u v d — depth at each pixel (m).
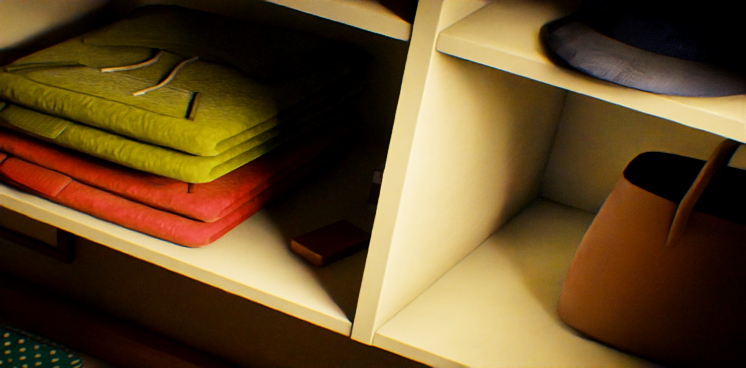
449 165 1.267
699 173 1.172
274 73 1.426
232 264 1.380
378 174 1.450
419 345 1.300
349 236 1.412
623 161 1.473
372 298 1.287
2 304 2.035
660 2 1.073
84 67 1.428
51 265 1.984
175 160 1.332
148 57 1.463
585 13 1.134
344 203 1.493
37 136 1.401
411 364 1.770
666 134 1.433
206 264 1.376
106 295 1.964
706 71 1.073
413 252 1.297
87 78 1.405
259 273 1.372
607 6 1.104
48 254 1.949
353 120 1.542
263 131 1.374
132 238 1.401
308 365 1.855
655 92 1.029
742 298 1.224
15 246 1.998
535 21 1.140
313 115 1.441
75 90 1.376
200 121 1.329
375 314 1.296
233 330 1.884
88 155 1.421
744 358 1.254
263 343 1.871
